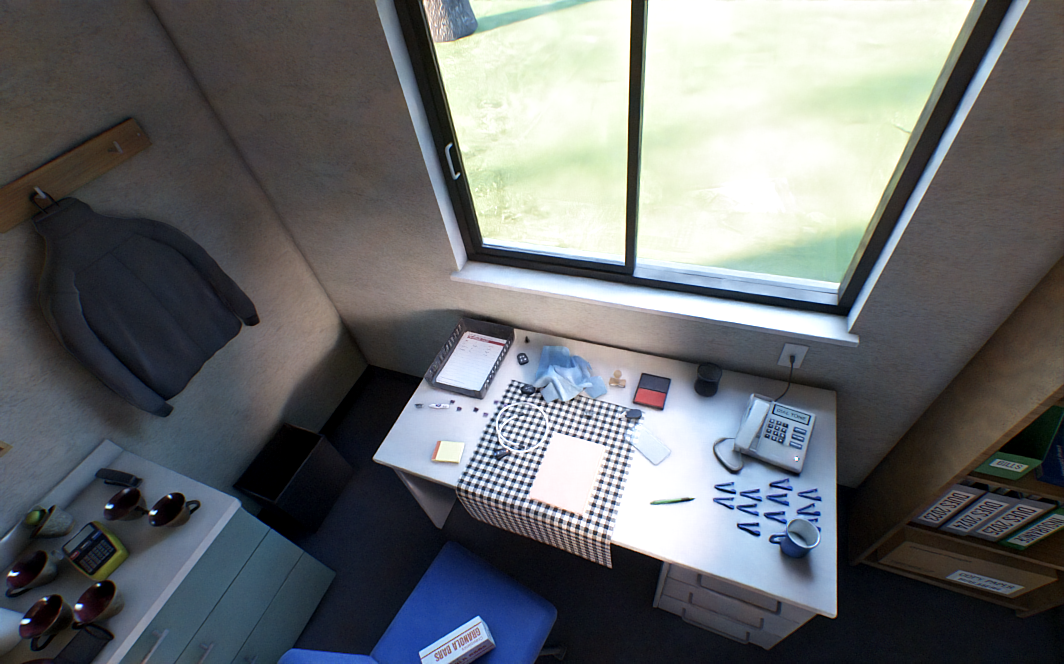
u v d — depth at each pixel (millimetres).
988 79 934
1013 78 920
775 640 1644
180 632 1471
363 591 2168
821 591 1274
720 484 1496
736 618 1626
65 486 1596
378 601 2130
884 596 1868
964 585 1787
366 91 1492
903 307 1354
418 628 1577
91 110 1476
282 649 1908
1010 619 1765
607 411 1736
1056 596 1610
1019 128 971
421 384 1950
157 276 1648
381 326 2554
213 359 2008
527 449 1681
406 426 1824
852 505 2051
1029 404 1112
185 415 1945
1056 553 1498
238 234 2000
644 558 2086
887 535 1693
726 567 1345
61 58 1389
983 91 950
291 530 2416
